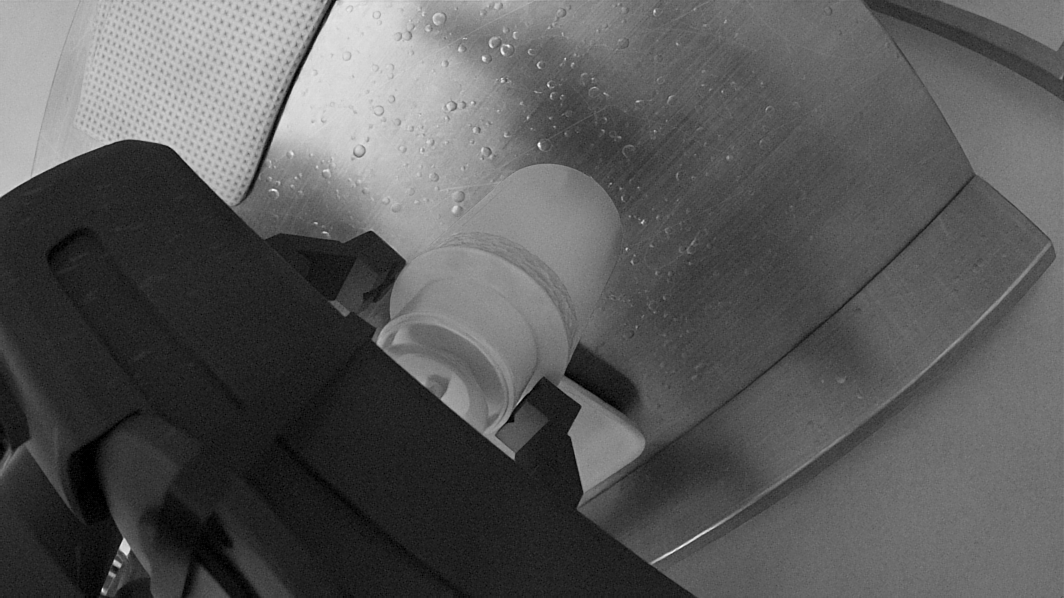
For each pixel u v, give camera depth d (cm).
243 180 34.3
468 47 30.7
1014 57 31.0
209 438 9.3
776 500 37.4
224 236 12.5
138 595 24.9
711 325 41.1
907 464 34.5
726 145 33.5
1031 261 25.8
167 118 31.6
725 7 28.6
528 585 10.6
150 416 8.5
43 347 7.8
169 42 28.7
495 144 34.0
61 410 7.4
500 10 29.4
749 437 41.1
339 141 33.9
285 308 12.2
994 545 24.6
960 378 33.8
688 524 41.2
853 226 36.1
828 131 32.4
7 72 107.1
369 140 33.9
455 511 11.0
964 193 33.2
